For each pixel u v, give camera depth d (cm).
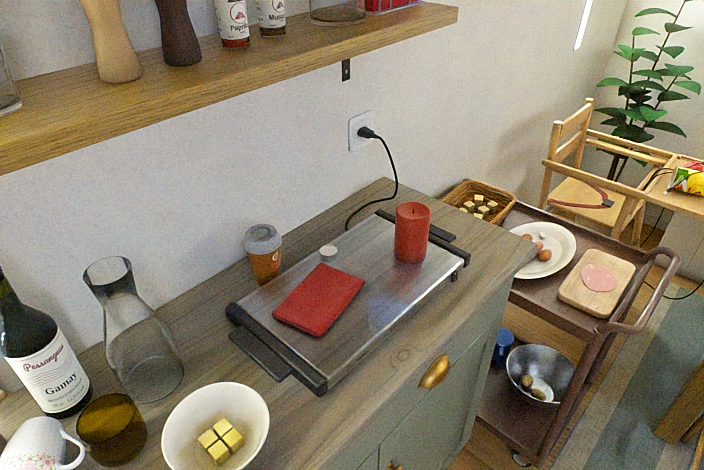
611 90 251.0
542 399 161.5
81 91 56.4
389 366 80.4
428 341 84.7
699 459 138.4
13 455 60.2
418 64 123.4
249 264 102.4
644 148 181.0
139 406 74.8
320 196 116.0
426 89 131.0
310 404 74.7
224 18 66.3
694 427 157.8
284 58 65.9
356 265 95.0
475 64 145.3
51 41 61.4
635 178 262.8
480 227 112.2
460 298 93.2
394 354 82.4
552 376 169.1
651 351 196.0
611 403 176.8
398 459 106.8
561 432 152.7
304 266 94.9
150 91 56.0
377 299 87.2
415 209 92.5
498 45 151.1
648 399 177.9
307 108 100.4
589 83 237.9
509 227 148.9
